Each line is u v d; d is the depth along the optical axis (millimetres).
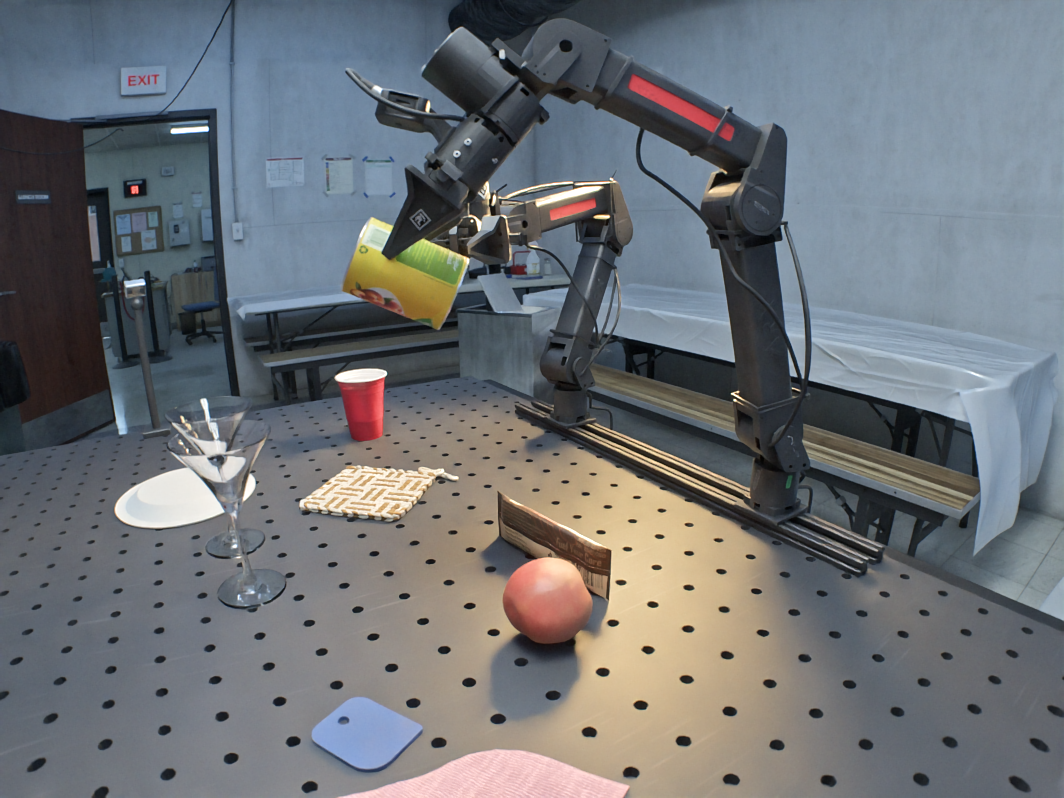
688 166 3493
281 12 3533
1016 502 1401
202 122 6240
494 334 2425
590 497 826
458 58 486
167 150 7231
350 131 4048
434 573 643
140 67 3112
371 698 451
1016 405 1403
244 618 548
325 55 3792
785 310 2535
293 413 1240
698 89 3283
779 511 692
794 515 697
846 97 2497
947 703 390
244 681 458
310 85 3801
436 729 420
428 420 1179
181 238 7588
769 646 499
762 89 2905
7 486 825
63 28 2831
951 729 363
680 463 883
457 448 1024
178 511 751
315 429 1134
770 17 2726
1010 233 1980
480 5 3702
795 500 700
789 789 342
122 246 7213
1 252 2538
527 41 4586
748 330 626
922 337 1909
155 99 3260
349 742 397
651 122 553
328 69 3834
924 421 2490
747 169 559
